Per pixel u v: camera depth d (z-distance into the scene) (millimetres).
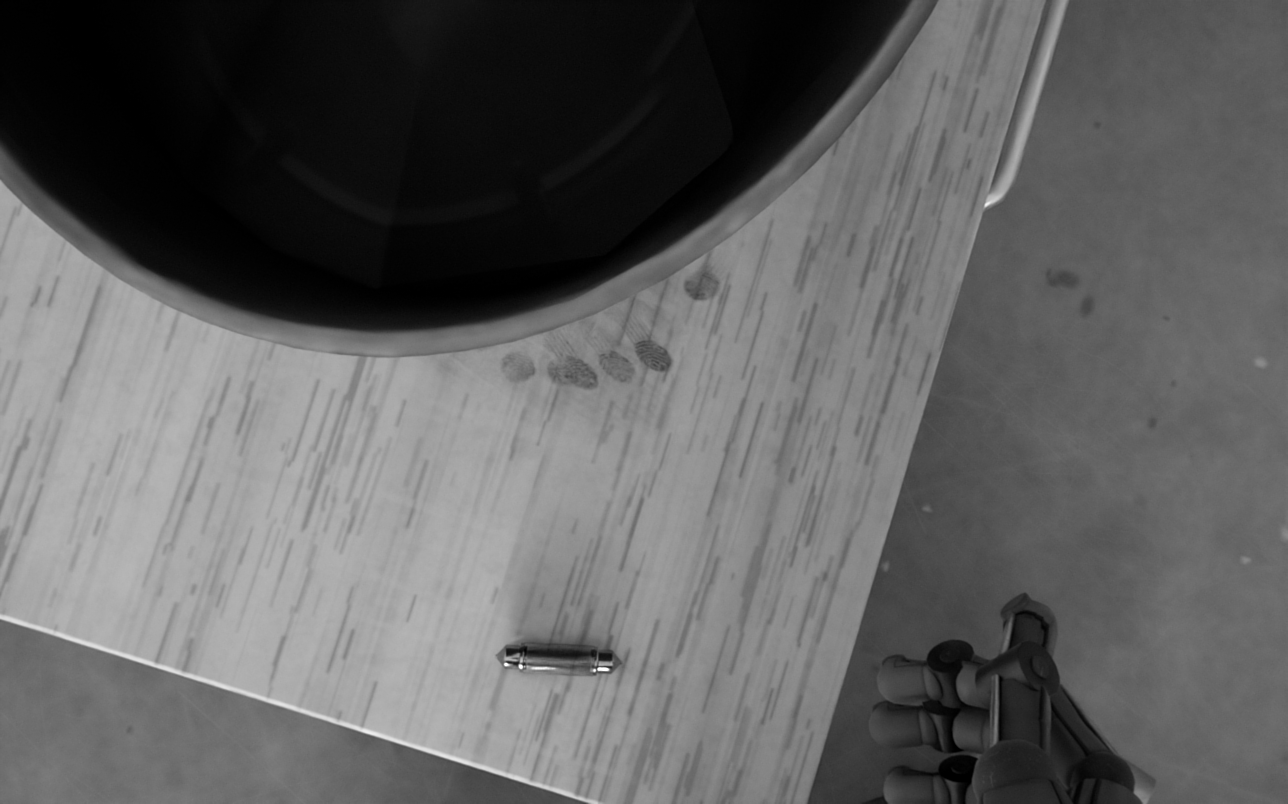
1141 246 1625
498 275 609
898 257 716
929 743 653
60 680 1554
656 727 699
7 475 694
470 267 613
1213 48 1640
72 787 1548
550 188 608
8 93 441
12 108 436
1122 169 1629
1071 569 1602
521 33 617
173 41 604
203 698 1558
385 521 699
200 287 409
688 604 703
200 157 609
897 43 415
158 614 693
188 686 1558
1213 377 1620
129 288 701
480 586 699
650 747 698
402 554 699
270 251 606
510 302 463
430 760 1564
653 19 604
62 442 695
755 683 702
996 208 1621
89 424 696
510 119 615
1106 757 594
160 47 602
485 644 698
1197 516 1610
